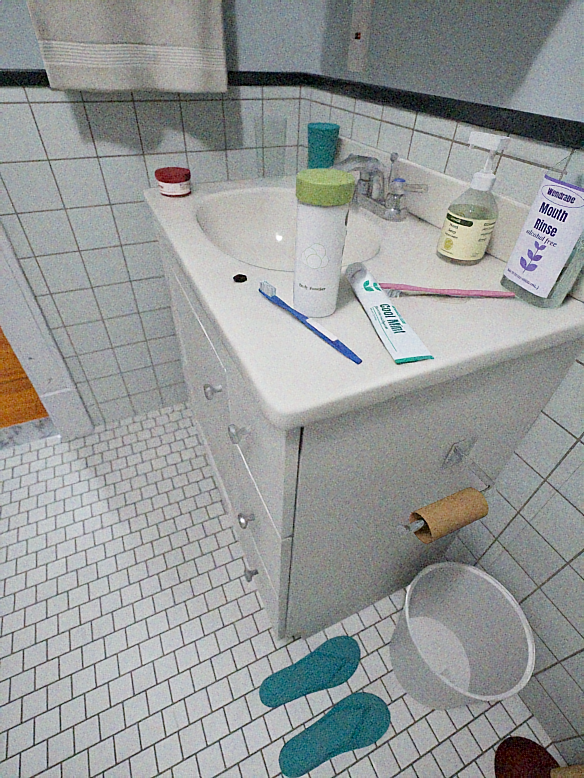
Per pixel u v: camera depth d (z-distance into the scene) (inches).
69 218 39.19
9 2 29.13
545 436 25.78
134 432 56.40
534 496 27.84
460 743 32.53
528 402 23.56
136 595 40.19
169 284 37.65
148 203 31.07
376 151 32.30
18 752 31.25
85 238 40.92
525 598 31.23
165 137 38.28
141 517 46.62
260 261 35.31
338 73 35.54
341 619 38.70
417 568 38.55
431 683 29.23
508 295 20.84
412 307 19.98
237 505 34.42
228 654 36.64
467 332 18.42
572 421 23.83
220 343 22.35
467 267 23.76
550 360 21.12
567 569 26.94
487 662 33.68
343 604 35.35
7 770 30.48
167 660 36.14
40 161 35.47
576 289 20.94
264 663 36.21
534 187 22.25
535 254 19.37
